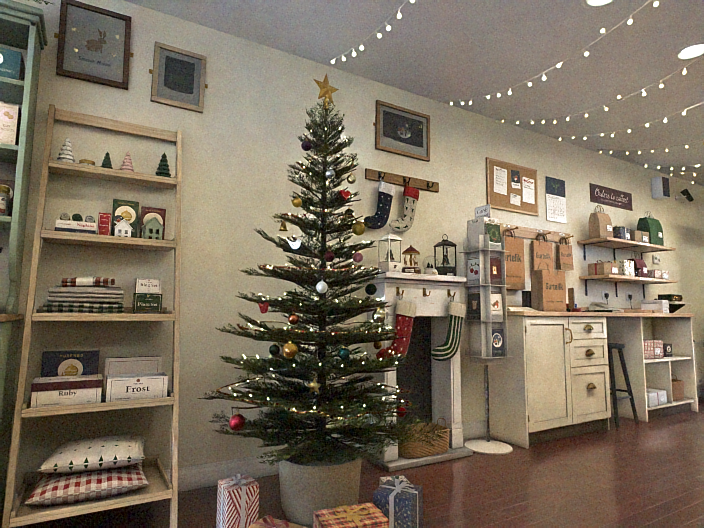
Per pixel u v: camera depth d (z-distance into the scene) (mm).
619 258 4339
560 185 3949
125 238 1989
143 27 2298
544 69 2861
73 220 1919
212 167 2415
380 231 2937
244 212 2483
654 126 3706
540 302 3293
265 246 2527
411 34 2516
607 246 4166
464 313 2892
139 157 2234
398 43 2601
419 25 2436
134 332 2154
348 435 1939
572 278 3934
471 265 3053
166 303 2238
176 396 1913
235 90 2519
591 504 2081
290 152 2657
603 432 3361
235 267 2430
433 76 2959
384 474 2441
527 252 3660
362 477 2394
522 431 2972
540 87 3088
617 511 2010
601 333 3464
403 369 2898
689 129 3759
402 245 3018
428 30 2478
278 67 2667
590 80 2990
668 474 2485
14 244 1749
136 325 2161
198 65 2414
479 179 3451
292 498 1844
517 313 3054
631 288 4399
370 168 2941
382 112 3018
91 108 2145
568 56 2714
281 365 1828
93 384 1779
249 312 2447
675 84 3030
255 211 2515
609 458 2752
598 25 2421
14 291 1816
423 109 3222
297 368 1721
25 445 1906
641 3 2247
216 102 2457
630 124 3672
